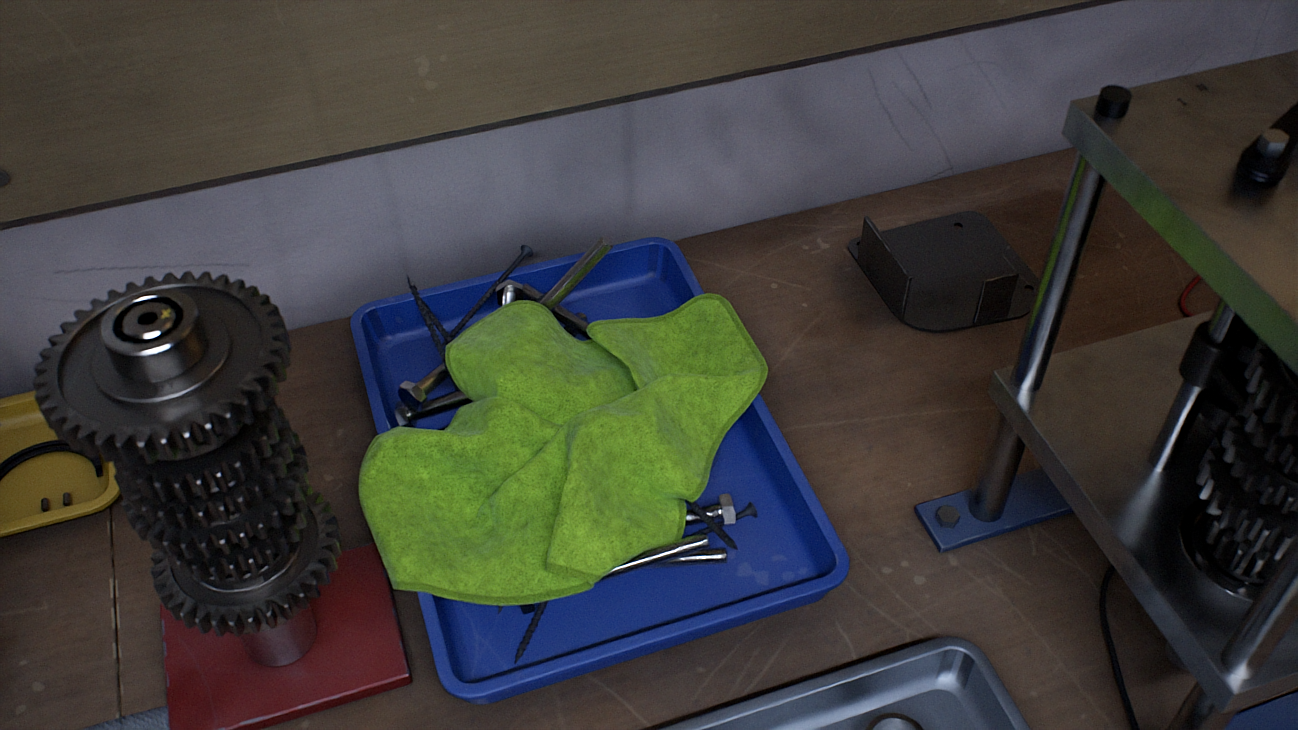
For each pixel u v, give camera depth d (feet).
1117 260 2.817
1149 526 1.842
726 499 2.238
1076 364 2.074
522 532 2.192
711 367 2.486
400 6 2.183
